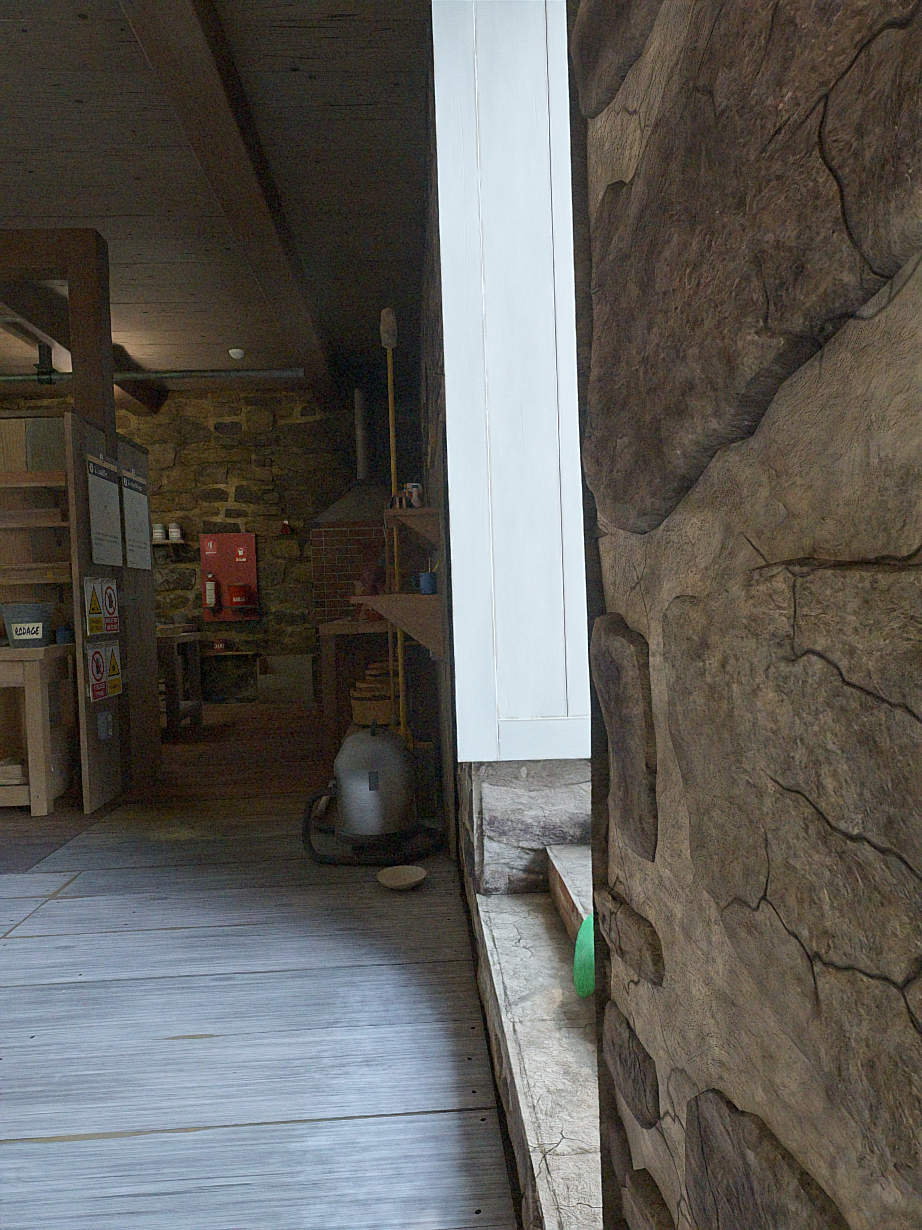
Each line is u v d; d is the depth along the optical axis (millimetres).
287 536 8217
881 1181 249
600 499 523
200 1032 1808
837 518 266
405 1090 1563
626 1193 598
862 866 248
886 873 236
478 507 1722
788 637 283
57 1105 1553
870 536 247
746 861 336
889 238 219
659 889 466
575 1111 1099
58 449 4179
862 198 225
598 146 552
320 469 8216
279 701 7809
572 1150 1021
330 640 4337
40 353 5848
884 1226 247
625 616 534
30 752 3764
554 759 1905
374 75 3367
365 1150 1399
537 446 1727
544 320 1719
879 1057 238
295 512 8200
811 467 285
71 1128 1485
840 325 258
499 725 1736
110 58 3207
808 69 252
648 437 417
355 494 7347
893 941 234
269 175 4019
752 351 295
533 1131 1065
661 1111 476
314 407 8191
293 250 4811
